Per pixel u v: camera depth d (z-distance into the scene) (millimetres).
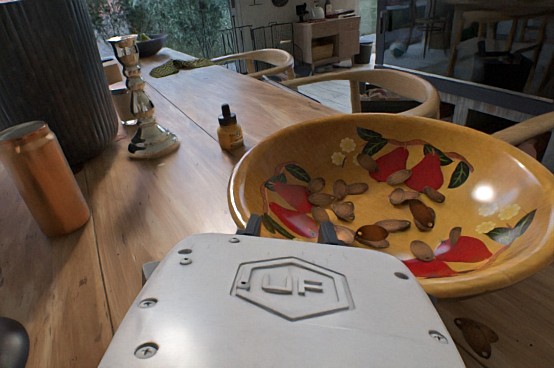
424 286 212
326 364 73
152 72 1350
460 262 285
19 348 306
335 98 3189
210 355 73
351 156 462
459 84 1872
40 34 523
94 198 554
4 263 430
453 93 1924
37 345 317
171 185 564
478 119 2004
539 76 1506
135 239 449
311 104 836
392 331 88
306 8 3912
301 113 789
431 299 147
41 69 543
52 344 317
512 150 352
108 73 1214
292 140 448
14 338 314
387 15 2146
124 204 528
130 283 380
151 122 659
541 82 1508
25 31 508
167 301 94
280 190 402
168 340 78
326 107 807
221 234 145
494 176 356
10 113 562
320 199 411
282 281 110
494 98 1721
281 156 432
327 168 452
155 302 96
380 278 118
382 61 2317
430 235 344
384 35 2221
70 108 597
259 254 128
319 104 831
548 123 766
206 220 470
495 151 367
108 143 698
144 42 1691
